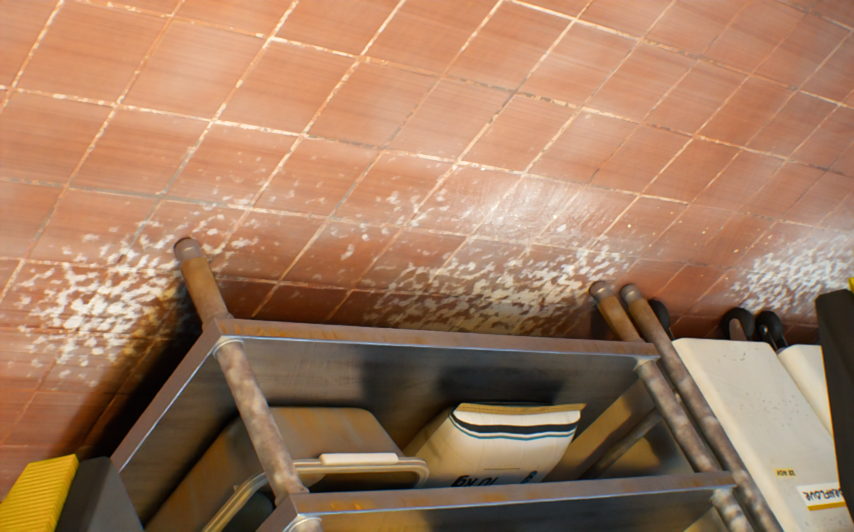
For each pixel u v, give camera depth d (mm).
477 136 2231
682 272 2901
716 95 2423
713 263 2932
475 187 2338
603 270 2749
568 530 2323
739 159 2631
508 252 2545
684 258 2856
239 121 1965
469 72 2093
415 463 2233
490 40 2054
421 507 1993
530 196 2430
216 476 2175
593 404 2723
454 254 2479
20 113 1768
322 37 1900
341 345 2152
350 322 2510
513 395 2541
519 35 2072
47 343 2183
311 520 1858
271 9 1818
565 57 2160
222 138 1978
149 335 2282
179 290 2219
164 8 1735
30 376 2233
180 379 2065
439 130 2176
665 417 2608
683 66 2310
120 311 2197
